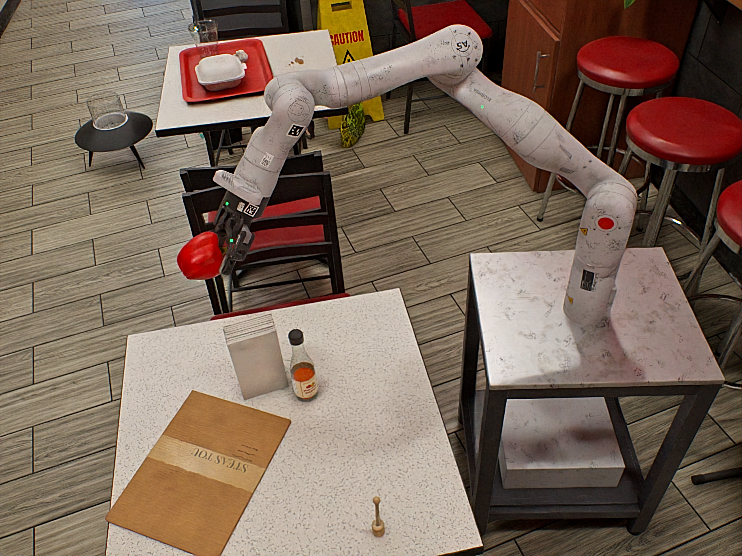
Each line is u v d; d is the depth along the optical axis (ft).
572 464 5.503
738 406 6.783
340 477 3.722
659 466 5.111
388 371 4.250
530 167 9.460
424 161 10.279
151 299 8.351
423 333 7.713
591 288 4.442
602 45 7.463
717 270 8.226
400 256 8.707
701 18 7.990
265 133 3.607
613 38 7.580
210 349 4.460
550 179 8.596
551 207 9.295
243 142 10.943
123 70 13.107
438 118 11.189
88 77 12.961
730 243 5.246
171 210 9.685
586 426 5.760
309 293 8.289
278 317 4.644
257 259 5.843
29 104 12.273
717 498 6.080
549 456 5.567
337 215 9.405
